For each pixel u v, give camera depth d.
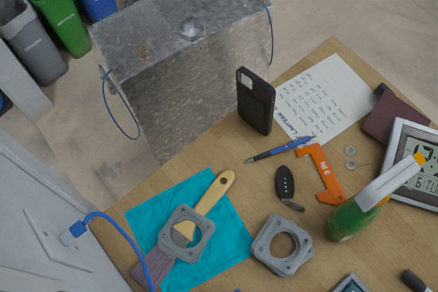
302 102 0.708
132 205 0.659
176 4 0.945
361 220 0.497
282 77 0.737
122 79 0.859
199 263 0.606
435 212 0.595
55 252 0.366
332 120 0.687
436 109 1.652
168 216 0.644
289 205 0.632
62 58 1.883
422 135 0.590
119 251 0.628
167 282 0.598
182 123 1.165
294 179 0.649
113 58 0.889
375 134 0.649
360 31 1.884
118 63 0.881
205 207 0.630
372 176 0.636
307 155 0.665
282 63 1.836
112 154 1.722
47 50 1.749
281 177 0.641
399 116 0.626
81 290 0.374
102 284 0.467
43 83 1.895
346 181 0.638
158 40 0.897
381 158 0.648
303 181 0.646
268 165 0.665
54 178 0.610
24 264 0.286
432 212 0.596
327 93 0.711
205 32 0.890
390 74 1.756
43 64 1.796
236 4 0.924
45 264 0.332
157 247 0.609
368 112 0.686
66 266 0.387
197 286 0.592
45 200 0.502
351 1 1.981
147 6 0.952
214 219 0.634
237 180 0.659
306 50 1.858
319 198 0.627
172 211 0.647
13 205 0.361
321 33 1.897
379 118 0.644
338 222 0.527
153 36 0.904
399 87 1.721
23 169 0.492
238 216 0.632
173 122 1.132
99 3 1.774
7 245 0.280
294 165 0.660
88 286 0.406
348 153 0.656
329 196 0.626
